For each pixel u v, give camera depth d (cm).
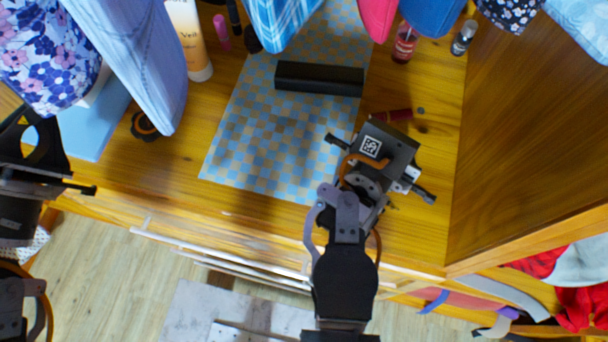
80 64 21.3
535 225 33.5
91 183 63.8
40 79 19.5
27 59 18.4
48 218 136.9
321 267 35.9
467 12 75.6
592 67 30.2
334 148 63.6
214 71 70.0
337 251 36.6
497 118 49.0
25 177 36.6
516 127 42.5
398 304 129.2
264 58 71.1
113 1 14.1
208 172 61.8
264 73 69.7
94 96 65.0
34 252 124.6
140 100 18.0
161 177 61.5
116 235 138.5
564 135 32.2
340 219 38.0
